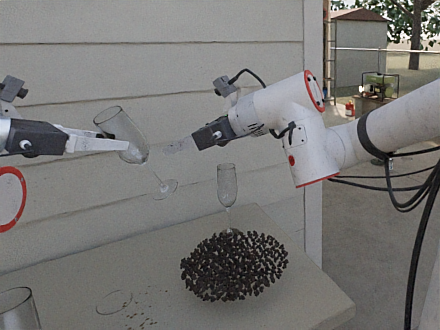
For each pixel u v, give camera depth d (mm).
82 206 907
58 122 852
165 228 1013
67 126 863
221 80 585
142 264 849
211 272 715
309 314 694
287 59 1194
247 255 774
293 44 1201
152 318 684
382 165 3644
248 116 562
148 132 972
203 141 570
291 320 679
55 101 838
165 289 764
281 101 546
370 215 2604
